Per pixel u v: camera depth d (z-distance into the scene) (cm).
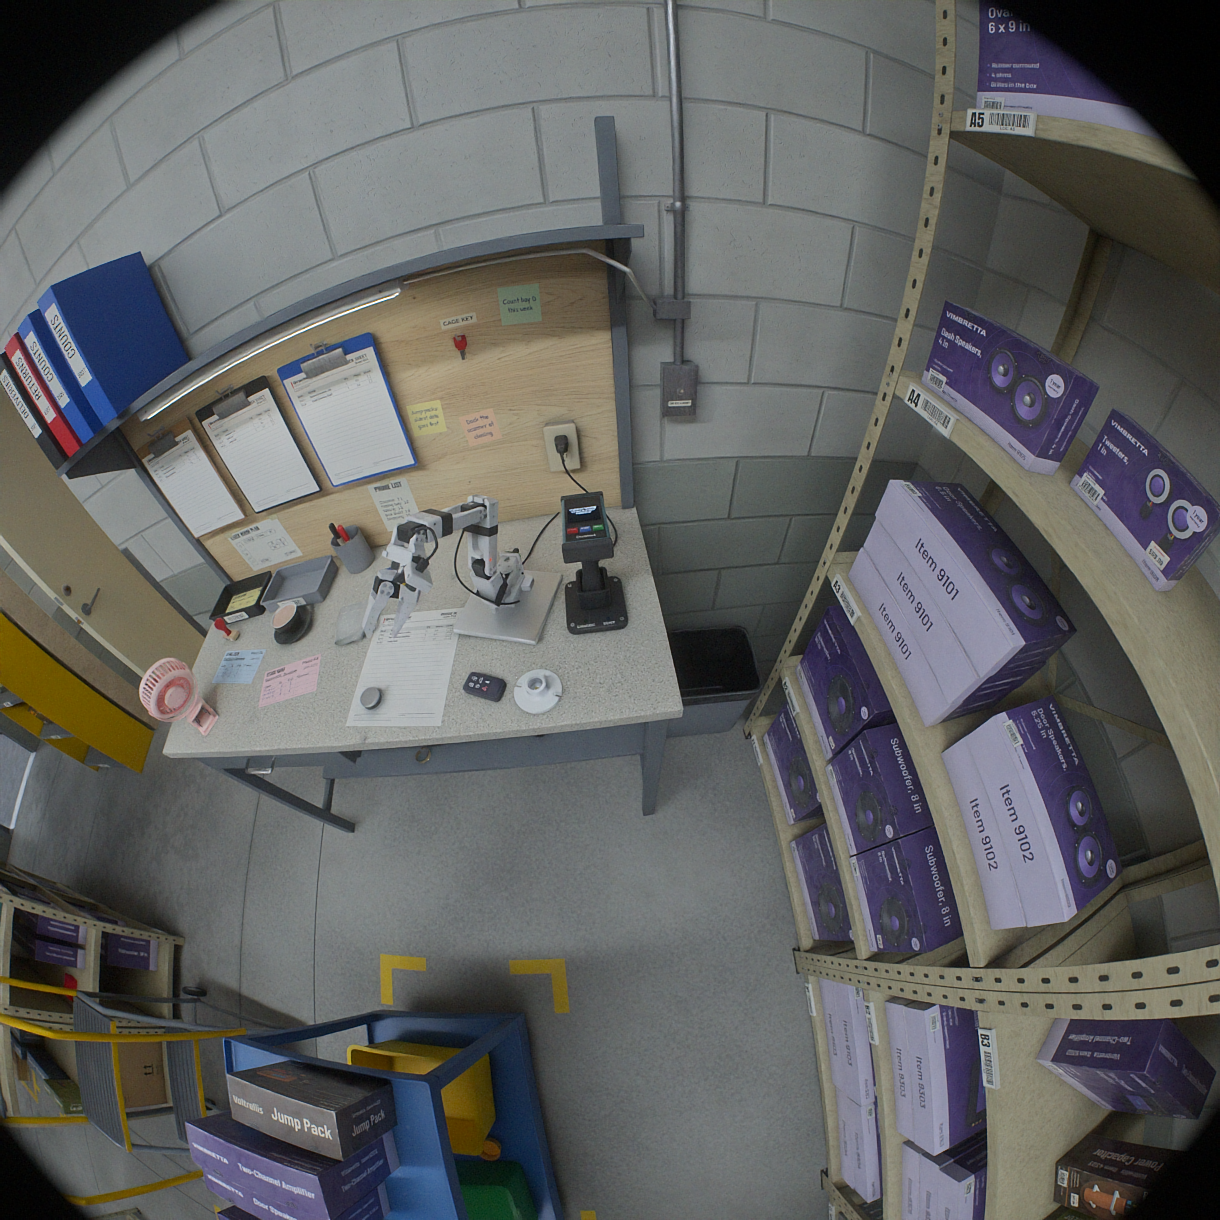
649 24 18.5
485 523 69.1
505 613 85.7
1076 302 30.7
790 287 62.6
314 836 149.4
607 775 160.5
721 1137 82.2
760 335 72.2
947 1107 39.2
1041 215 26.7
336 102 22.5
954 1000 43.2
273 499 82.3
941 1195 24.6
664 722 83.3
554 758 142.4
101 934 79.4
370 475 84.0
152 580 97.5
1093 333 31.7
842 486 107.1
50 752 174.6
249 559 98.3
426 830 151.2
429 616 88.7
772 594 145.6
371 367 64.2
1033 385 28.6
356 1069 47.1
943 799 55.6
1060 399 25.6
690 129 36.7
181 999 87.0
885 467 101.1
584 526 68.8
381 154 34.1
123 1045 57.4
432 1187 34.5
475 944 126.9
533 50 22.4
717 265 59.7
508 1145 72.9
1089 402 24.3
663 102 32.3
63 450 35.3
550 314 64.1
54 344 20.6
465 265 43.3
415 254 52.1
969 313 33.1
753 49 21.0
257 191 31.1
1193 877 21.5
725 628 148.1
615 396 79.5
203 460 67.9
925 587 59.3
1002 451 36.5
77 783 159.6
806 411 87.7
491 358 69.9
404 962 122.2
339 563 103.0
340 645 86.4
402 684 79.3
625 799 154.7
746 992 112.1
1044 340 43.8
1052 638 42.2
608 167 40.7
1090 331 32.2
